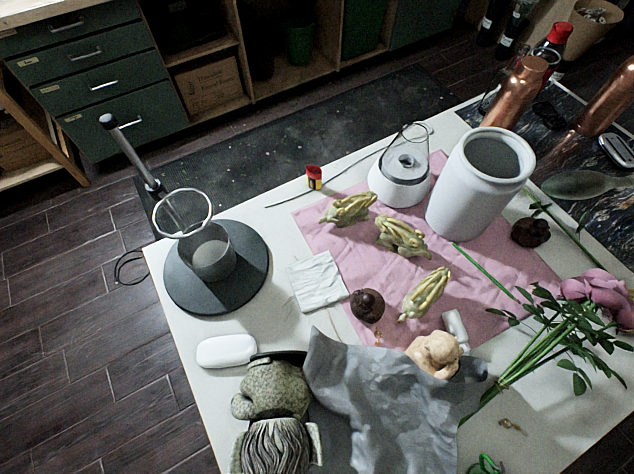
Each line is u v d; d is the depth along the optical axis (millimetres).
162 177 1970
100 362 1481
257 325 672
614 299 517
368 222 783
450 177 637
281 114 2213
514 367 568
